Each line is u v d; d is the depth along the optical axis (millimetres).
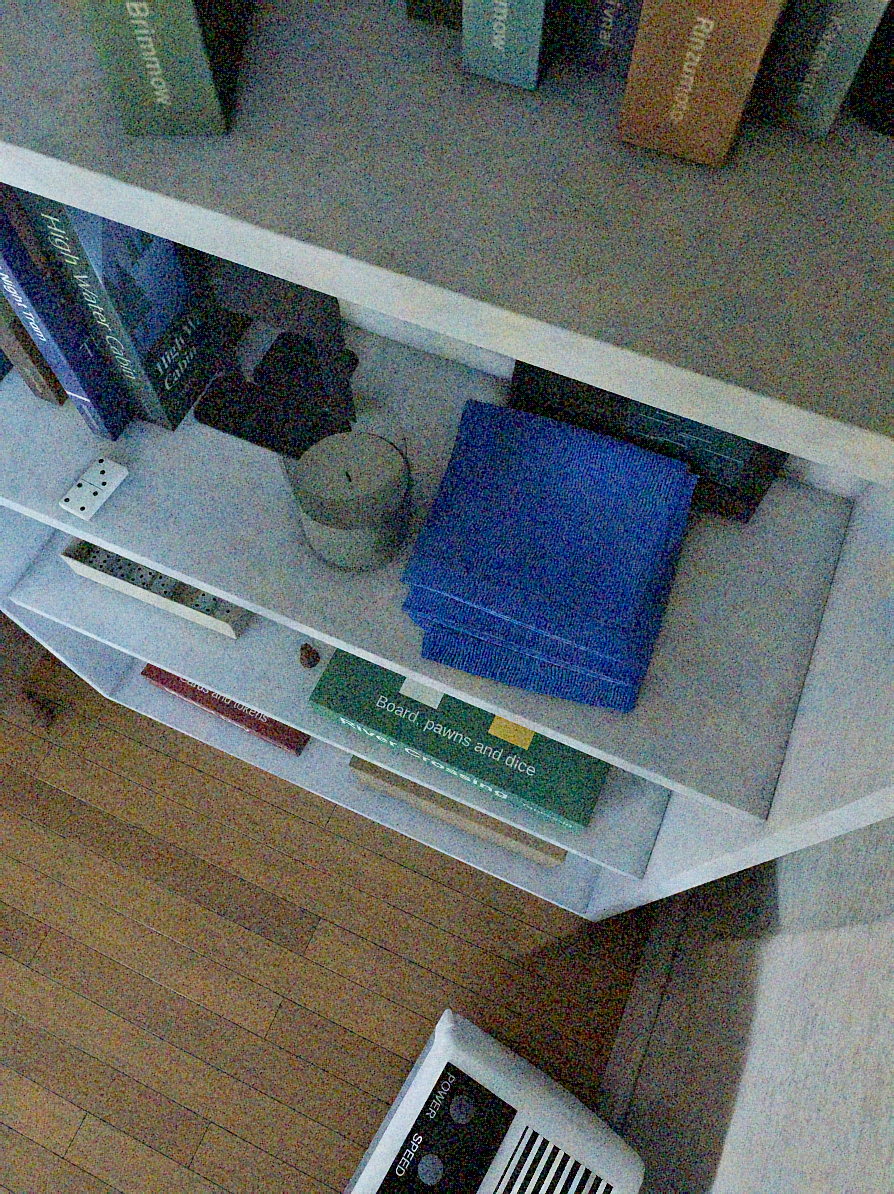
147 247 513
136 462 610
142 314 533
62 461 610
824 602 562
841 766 419
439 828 1161
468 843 1152
